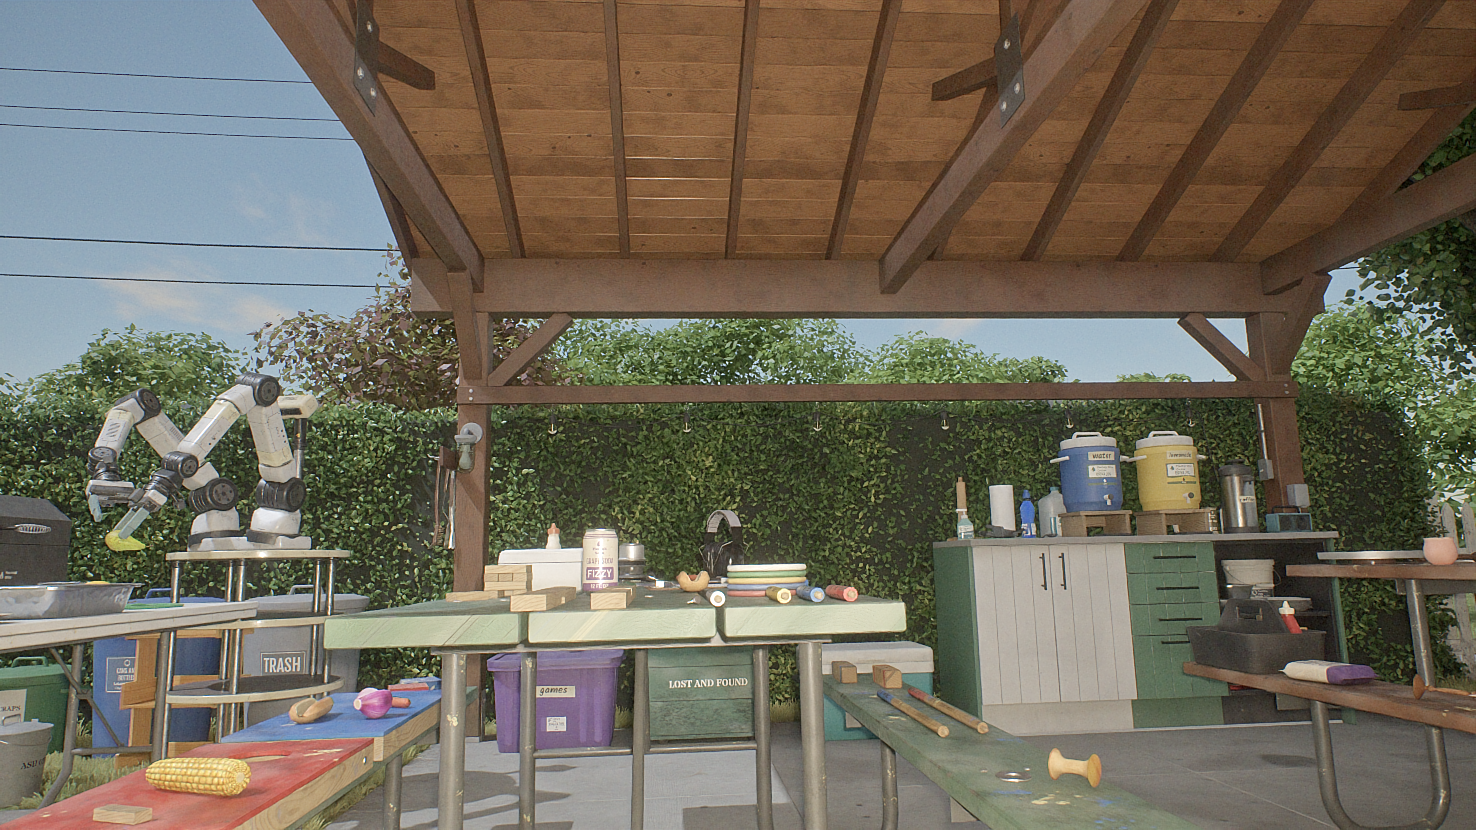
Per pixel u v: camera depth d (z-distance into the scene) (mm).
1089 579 4211
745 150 4139
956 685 4369
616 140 4044
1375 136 4445
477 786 3424
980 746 1760
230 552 2944
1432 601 5217
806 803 1563
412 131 4106
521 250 4692
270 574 4767
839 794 3181
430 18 3619
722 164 4376
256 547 3043
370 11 2841
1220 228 4977
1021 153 4418
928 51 3880
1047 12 2819
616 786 3372
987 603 4151
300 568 4794
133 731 3785
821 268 4805
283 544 3053
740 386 4626
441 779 1515
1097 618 4183
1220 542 4313
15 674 4058
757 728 2418
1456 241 8018
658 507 4963
